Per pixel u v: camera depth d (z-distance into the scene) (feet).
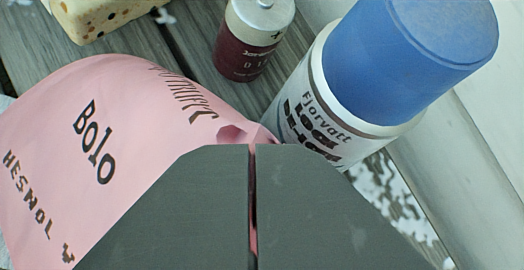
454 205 0.952
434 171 0.957
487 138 0.786
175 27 0.861
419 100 0.497
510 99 0.721
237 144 0.342
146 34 0.834
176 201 0.275
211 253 0.237
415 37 0.417
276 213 0.271
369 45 0.460
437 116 0.893
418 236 0.919
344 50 0.500
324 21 1.023
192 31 0.872
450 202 0.958
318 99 0.554
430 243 0.924
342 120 0.548
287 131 0.663
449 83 0.463
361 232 0.262
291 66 0.931
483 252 0.941
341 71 0.514
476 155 0.863
